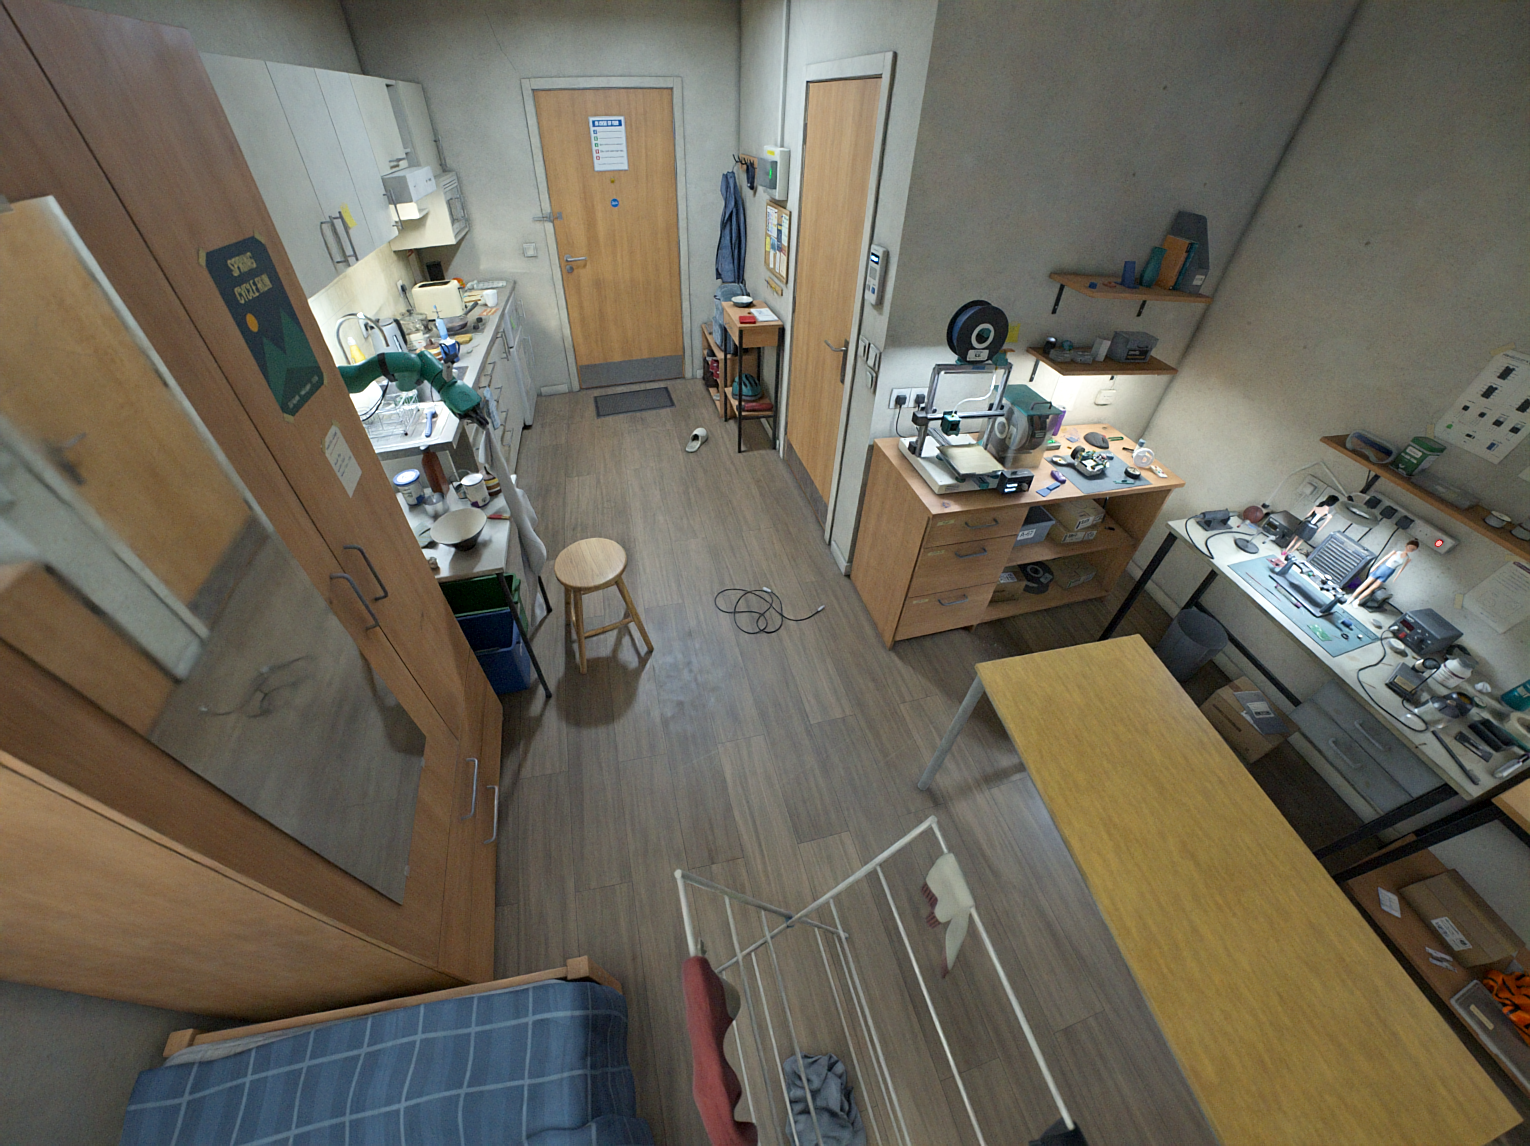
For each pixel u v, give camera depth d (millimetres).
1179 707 1376
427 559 1642
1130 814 1160
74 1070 790
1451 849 1570
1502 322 1302
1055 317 2040
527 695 2202
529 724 2105
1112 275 1960
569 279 3656
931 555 2037
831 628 2521
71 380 503
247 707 717
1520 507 1332
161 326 634
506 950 1520
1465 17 1228
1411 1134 729
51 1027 773
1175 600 2599
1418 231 1437
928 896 872
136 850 552
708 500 3198
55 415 483
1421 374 1505
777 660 2382
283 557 855
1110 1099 1273
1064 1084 1302
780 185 2584
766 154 2654
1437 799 1236
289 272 944
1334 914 985
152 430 606
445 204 2765
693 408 4032
